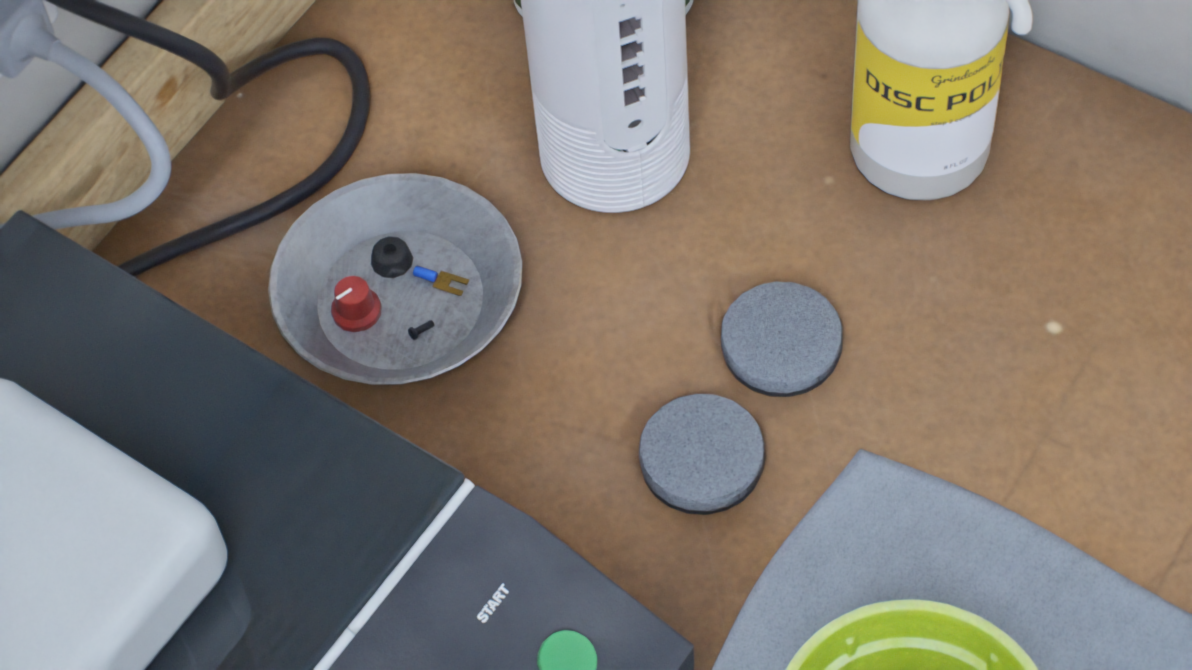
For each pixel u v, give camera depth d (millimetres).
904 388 908
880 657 777
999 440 893
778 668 844
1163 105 978
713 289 938
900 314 927
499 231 934
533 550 758
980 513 875
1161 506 873
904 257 942
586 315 934
